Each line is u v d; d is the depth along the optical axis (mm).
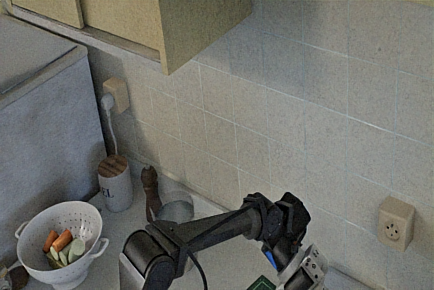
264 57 1316
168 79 1595
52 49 1745
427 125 1093
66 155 1777
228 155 1540
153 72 1631
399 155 1163
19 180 1664
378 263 1314
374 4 1074
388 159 1185
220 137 1534
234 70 1400
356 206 1294
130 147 1871
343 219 1338
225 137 1520
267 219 1085
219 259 1564
